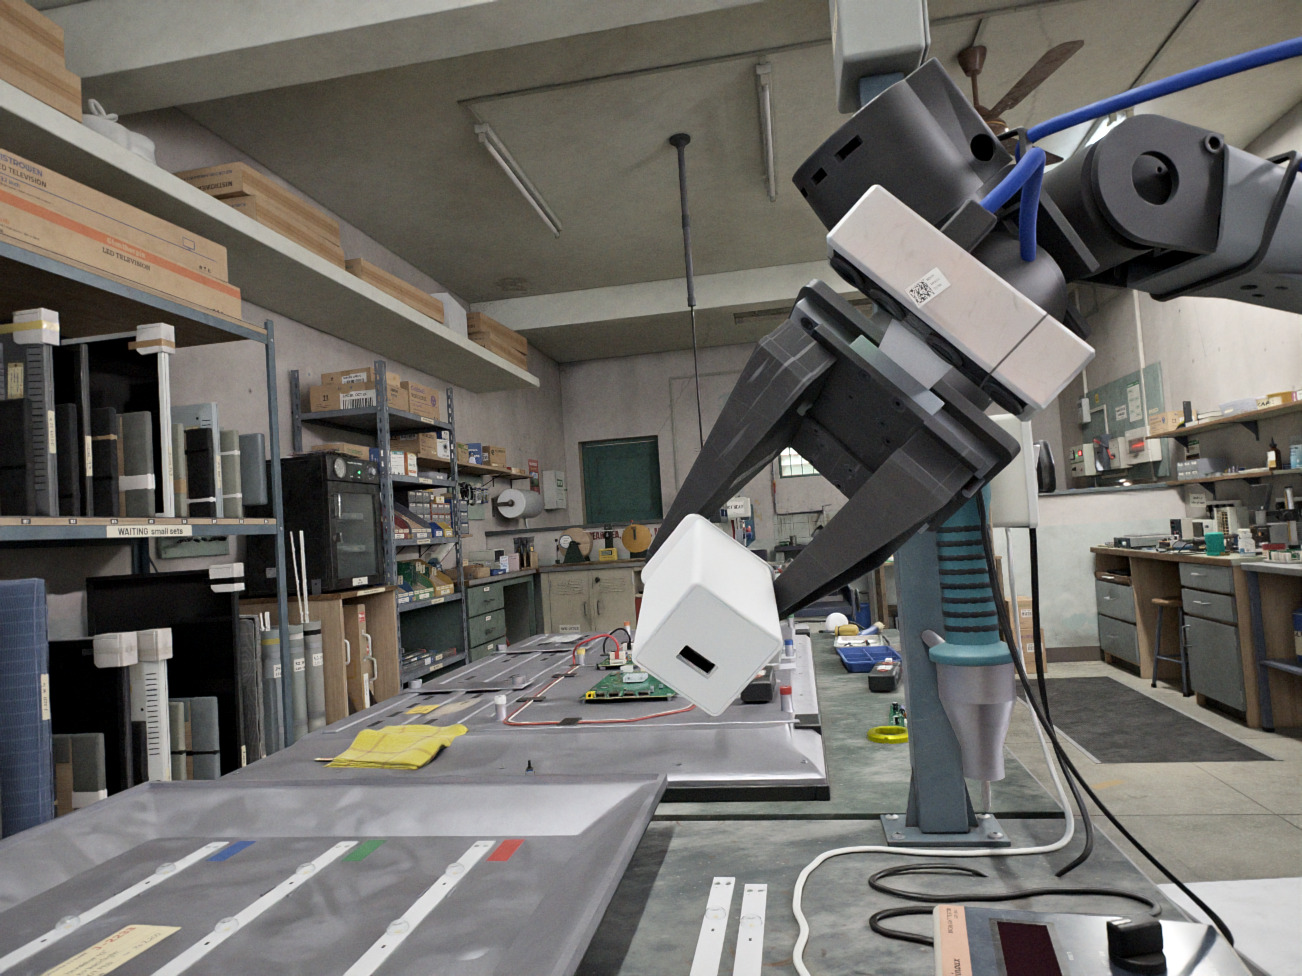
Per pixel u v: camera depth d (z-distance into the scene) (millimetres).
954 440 290
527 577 5638
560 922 500
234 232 2862
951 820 703
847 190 340
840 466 348
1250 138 4284
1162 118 357
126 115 3037
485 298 6138
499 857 676
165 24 2590
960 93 345
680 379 8336
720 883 645
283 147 3671
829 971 512
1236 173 360
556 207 4541
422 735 1022
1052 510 5508
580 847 677
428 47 2600
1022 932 453
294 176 3958
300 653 3091
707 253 5475
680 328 7464
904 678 740
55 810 1970
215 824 790
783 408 299
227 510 2702
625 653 1504
